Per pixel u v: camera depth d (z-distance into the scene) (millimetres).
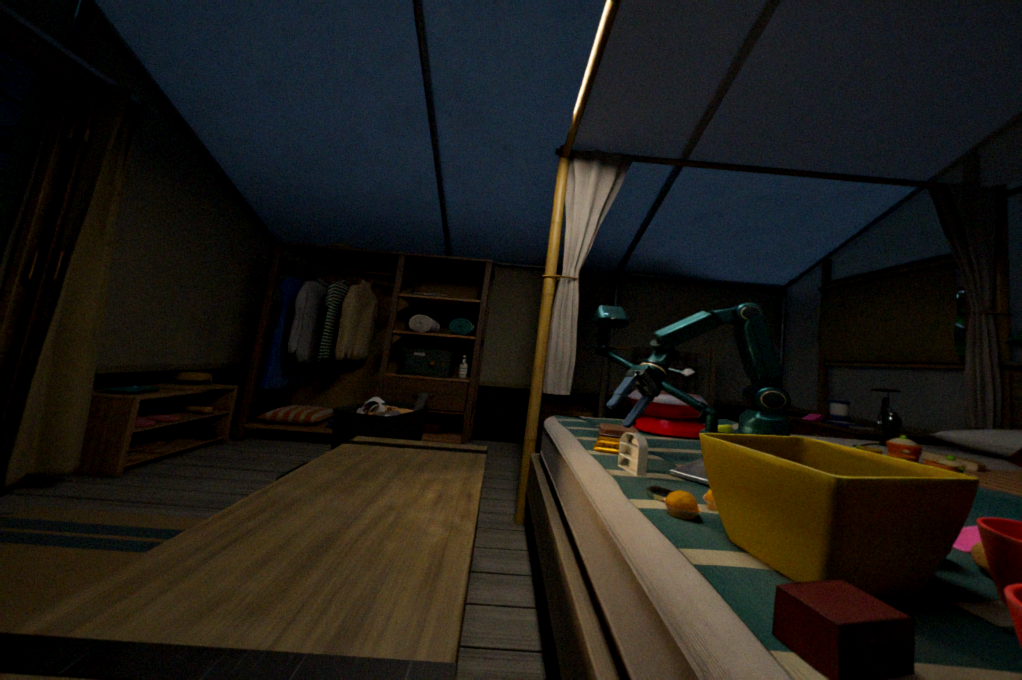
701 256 2829
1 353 1413
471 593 1026
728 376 2998
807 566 378
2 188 1514
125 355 1935
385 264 2799
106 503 1373
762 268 2919
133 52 1732
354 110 1948
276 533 578
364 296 2625
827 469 520
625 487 665
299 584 462
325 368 2852
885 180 1690
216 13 1593
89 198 1473
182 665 336
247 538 557
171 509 1367
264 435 2503
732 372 3004
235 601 424
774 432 729
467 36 1613
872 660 274
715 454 489
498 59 1684
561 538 805
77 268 1501
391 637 389
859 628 274
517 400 2935
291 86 1854
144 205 1927
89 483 1533
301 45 1682
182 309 2235
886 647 278
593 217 1626
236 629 383
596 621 554
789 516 392
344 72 1778
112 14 1633
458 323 2500
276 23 1610
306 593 447
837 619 276
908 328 2025
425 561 535
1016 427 1547
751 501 439
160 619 389
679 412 1174
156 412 1921
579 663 528
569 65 1683
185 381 2032
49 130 1507
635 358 2736
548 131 1975
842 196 2235
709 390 2726
